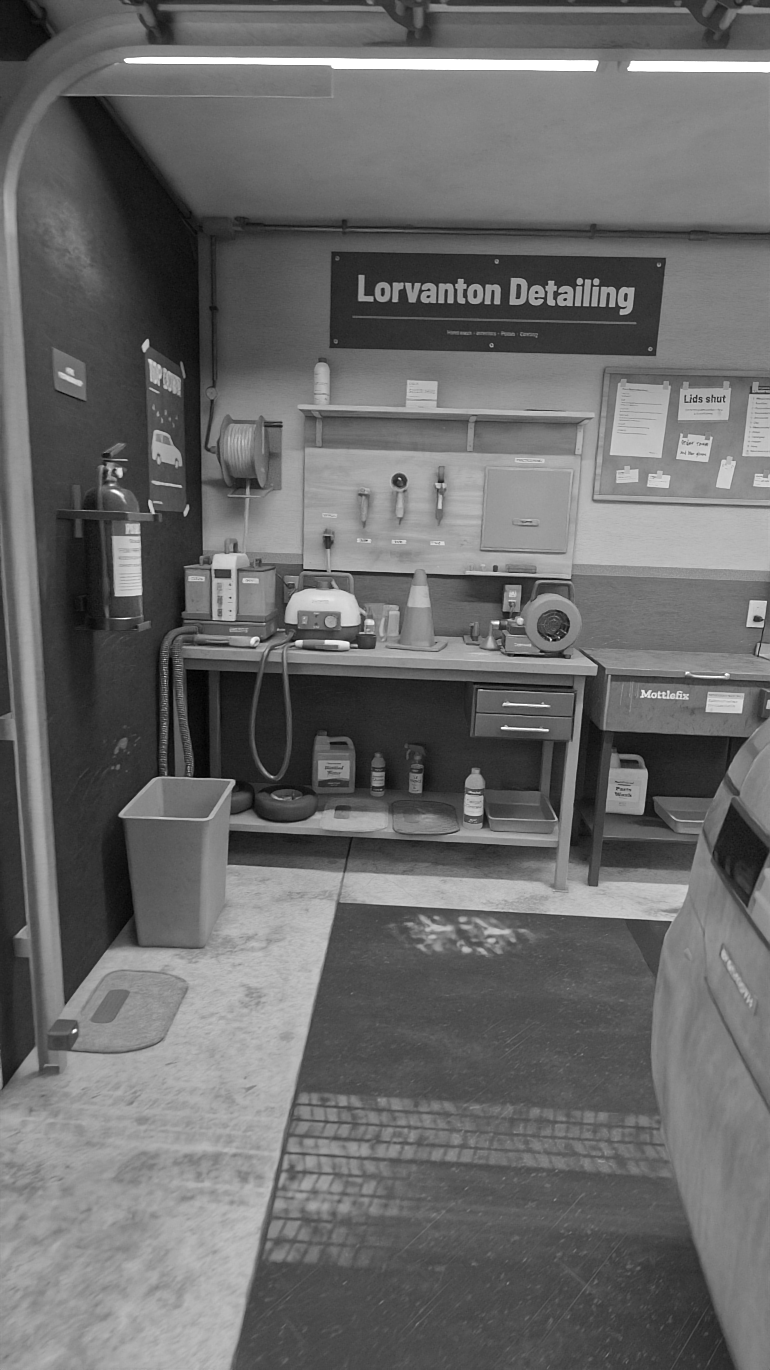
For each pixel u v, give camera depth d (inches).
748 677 105.53
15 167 56.36
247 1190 60.28
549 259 114.89
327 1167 62.52
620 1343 49.66
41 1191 59.52
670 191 99.06
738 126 82.97
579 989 88.27
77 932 84.56
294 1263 54.28
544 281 115.56
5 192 56.05
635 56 52.70
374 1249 55.55
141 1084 71.21
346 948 95.16
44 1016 72.01
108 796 91.61
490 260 115.33
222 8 66.87
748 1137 36.88
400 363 119.21
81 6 67.25
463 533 123.50
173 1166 62.25
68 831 81.21
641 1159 64.43
